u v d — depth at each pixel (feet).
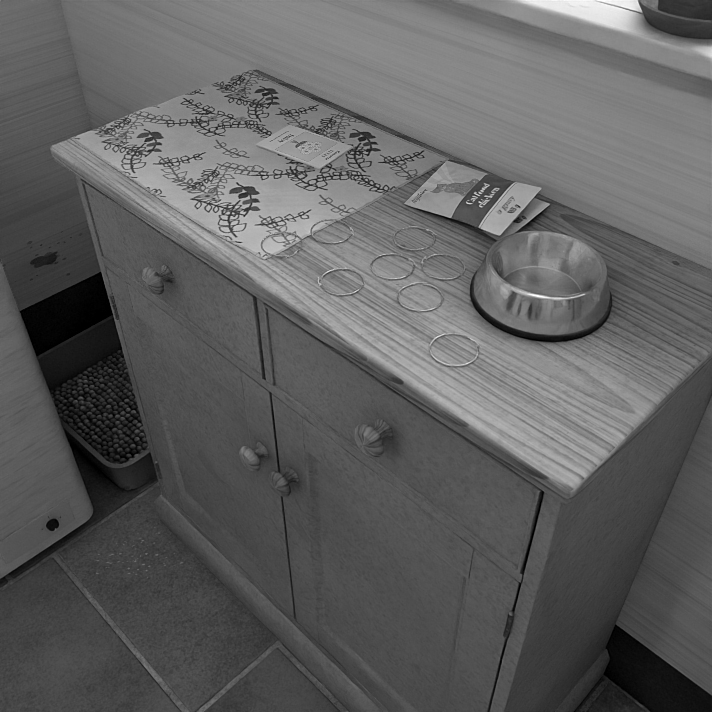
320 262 2.963
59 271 6.613
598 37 2.602
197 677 4.754
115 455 5.998
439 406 2.420
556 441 2.300
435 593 3.248
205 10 4.395
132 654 4.866
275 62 4.177
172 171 3.469
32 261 6.381
